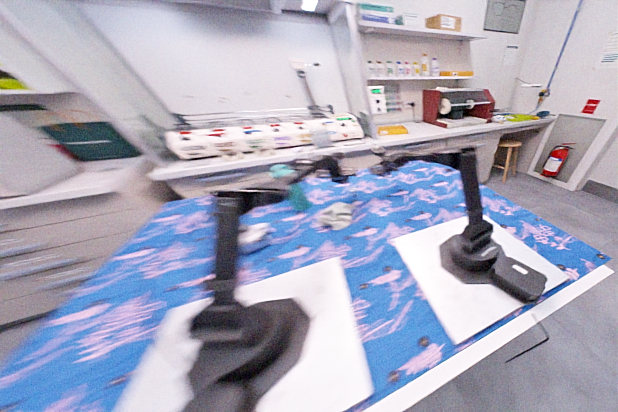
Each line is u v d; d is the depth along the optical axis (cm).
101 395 36.2
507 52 199.0
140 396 35.1
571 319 104.2
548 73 198.5
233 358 34.4
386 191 100.5
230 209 34.9
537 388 81.1
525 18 186.5
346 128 131.3
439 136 151.3
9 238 79.6
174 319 46.4
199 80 116.0
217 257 34.5
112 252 98.3
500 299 50.2
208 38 108.3
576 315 106.0
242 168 107.6
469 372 85.6
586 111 183.8
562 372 85.5
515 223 78.1
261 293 51.9
